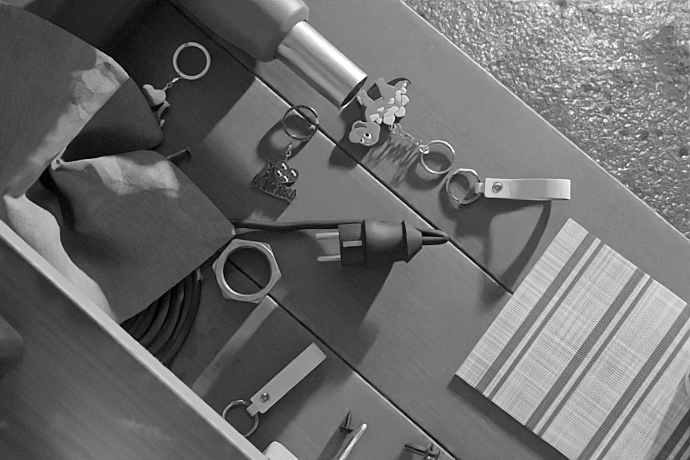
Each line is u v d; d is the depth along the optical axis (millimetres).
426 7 1691
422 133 767
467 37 1684
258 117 768
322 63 717
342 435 738
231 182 762
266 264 754
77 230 743
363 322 749
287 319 749
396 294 752
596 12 1692
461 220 759
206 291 751
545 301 749
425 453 721
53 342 330
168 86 765
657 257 756
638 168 1658
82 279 721
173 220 726
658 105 1671
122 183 713
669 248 757
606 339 746
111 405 328
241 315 749
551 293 750
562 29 1687
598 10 1692
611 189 763
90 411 328
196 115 768
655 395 741
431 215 759
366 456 737
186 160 764
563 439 736
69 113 674
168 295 743
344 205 760
